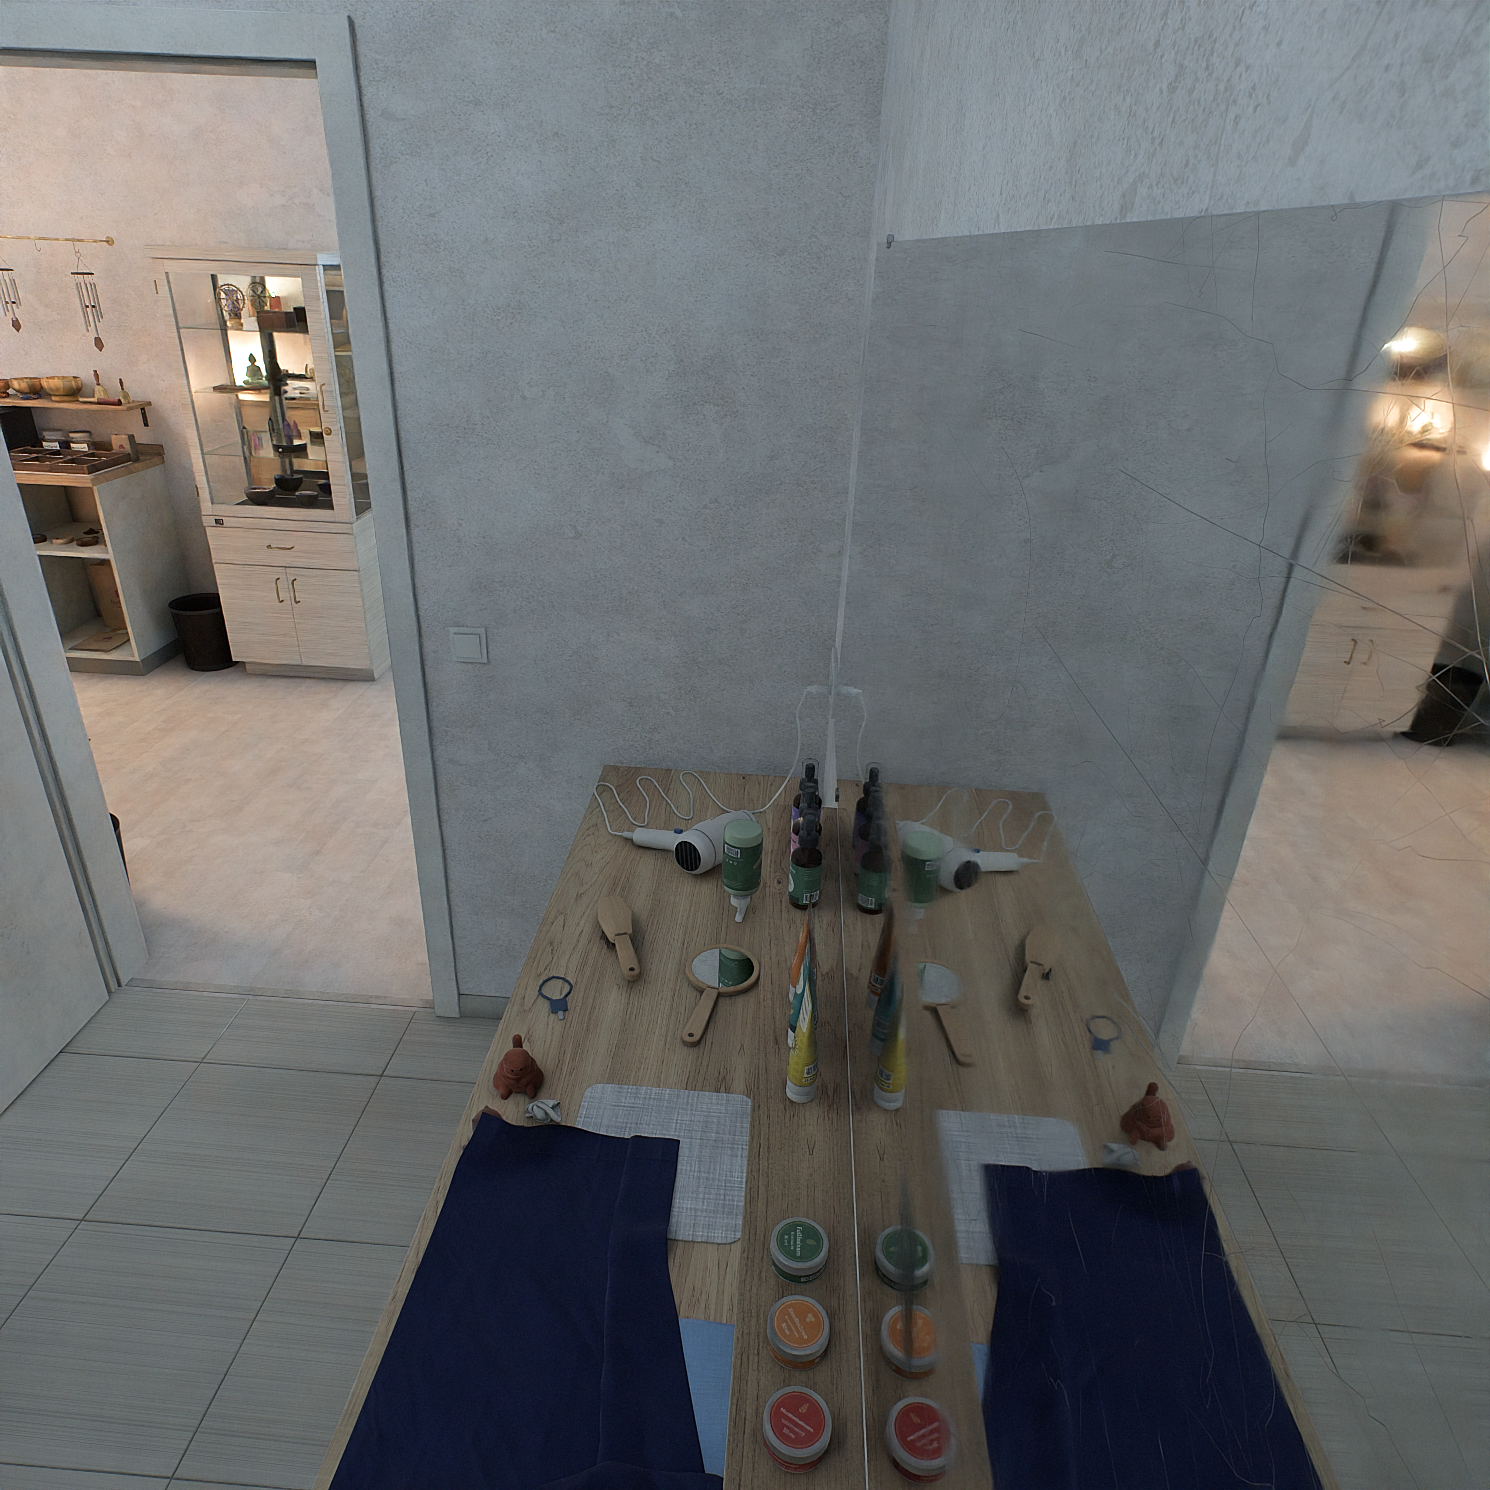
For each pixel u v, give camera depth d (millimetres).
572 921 1743
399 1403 1015
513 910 2526
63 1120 2326
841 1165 1053
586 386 1957
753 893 1839
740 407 1956
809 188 1784
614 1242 1173
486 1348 1067
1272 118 228
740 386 1939
